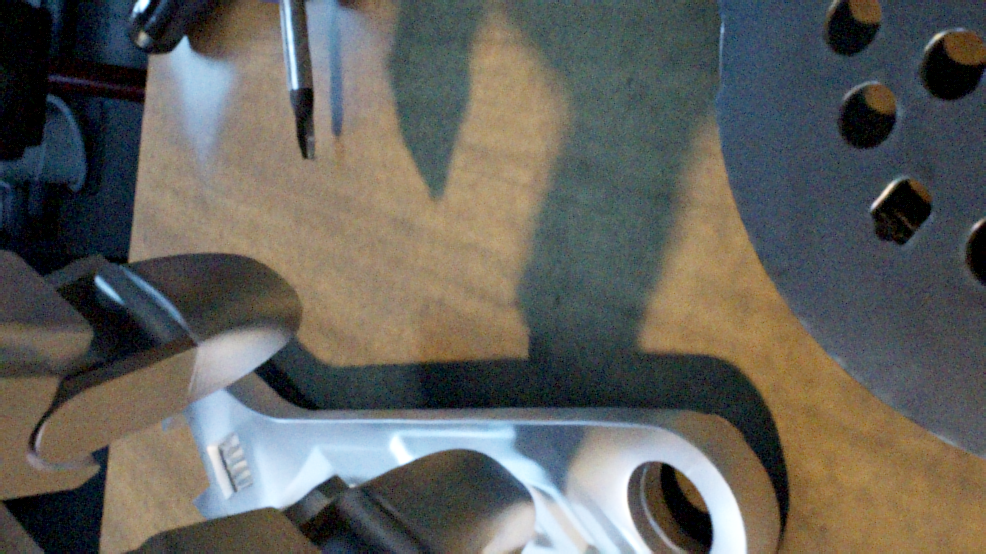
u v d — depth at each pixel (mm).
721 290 152
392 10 234
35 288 139
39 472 143
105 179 3433
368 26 243
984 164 112
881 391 122
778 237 134
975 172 113
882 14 123
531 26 191
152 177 371
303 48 245
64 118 3456
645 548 149
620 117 171
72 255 2109
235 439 259
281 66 282
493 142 200
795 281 132
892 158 121
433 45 219
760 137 137
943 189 116
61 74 1950
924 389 117
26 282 139
